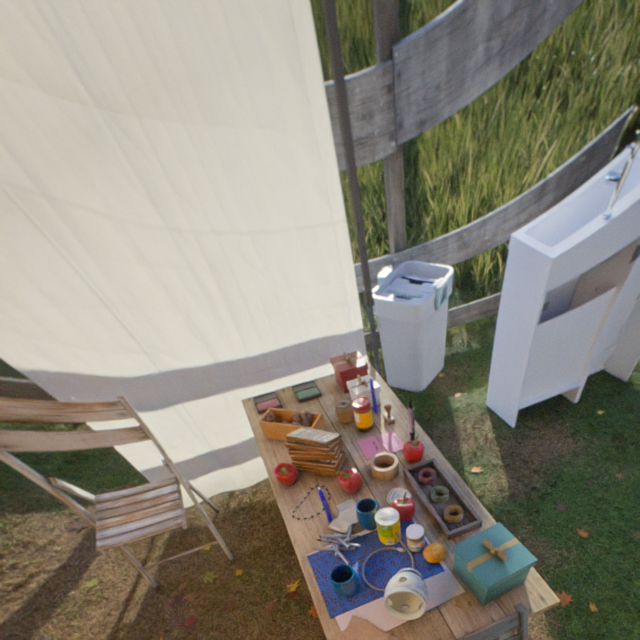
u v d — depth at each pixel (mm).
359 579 1104
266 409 1605
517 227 3108
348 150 1574
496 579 937
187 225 1559
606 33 5509
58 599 2035
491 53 2644
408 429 1497
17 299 1603
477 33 2591
